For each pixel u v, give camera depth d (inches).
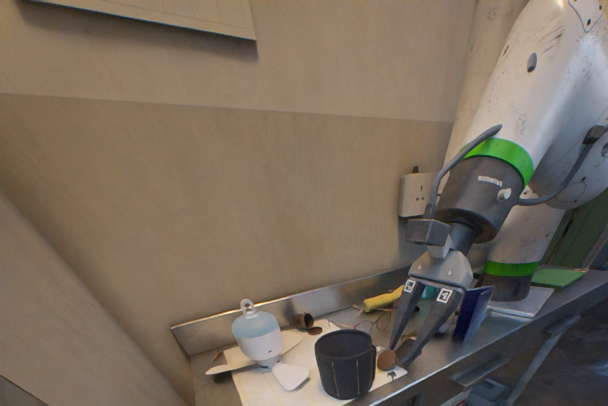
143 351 19.61
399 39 17.11
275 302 22.81
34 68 10.83
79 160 12.86
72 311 12.80
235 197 17.25
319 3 14.19
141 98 12.79
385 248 26.87
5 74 10.57
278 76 14.99
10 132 11.39
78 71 11.42
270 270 21.51
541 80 8.34
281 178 18.07
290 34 14.28
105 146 13.04
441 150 23.72
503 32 14.78
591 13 7.66
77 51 11.14
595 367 68.43
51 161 12.42
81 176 13.18
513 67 8.60
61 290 12.76
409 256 29.48
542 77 8.31
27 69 10.76
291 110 16.21
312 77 15.83
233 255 19.28
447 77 20.22
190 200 16.08
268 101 15.38
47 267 12.55
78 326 12.67
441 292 12.67
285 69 14.98
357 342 15.33
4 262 9.88
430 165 24.01
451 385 21.78
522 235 20.35
